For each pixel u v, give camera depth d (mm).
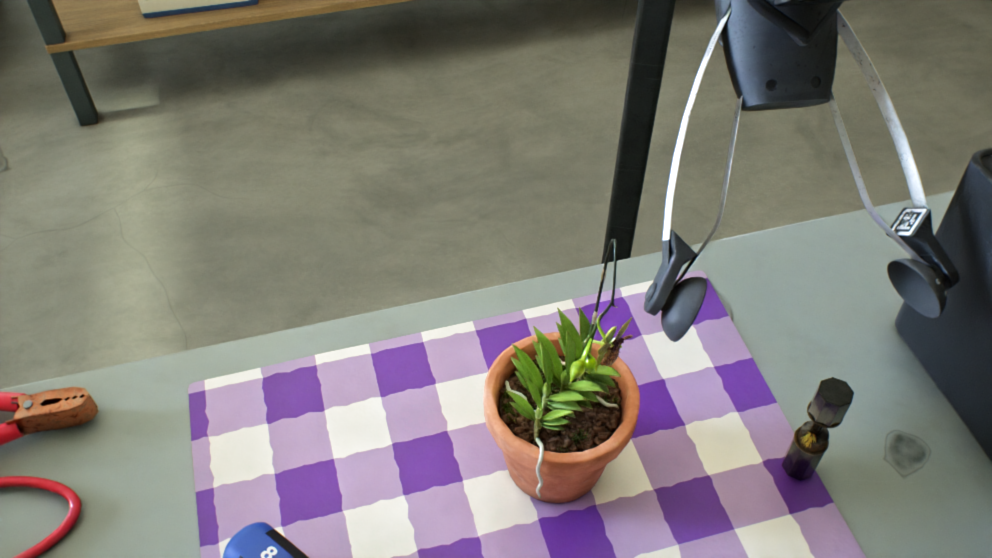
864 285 640
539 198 1783
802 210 1763
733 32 501
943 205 695
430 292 1620
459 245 1697
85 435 557
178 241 1701
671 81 2038
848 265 653
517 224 1735
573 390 486
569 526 516
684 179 1821
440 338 607
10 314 1582
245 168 1838
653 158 1863
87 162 1848
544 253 1684
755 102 500
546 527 516
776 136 1912
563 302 628
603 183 1812
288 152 1871
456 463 543
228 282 1634
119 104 1975
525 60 2089
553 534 513
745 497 529
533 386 460
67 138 1898
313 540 511
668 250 500
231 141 1894
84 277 1640
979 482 538
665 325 502
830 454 550
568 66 2074
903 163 519
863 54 508
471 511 522
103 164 1844
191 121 1937
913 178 514
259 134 1909
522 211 1758
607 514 522
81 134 1907
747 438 556
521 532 514
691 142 1898
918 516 523
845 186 1809
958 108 1977
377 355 597
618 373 468
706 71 2064
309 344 604
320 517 520
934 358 574
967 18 2212
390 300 1607
